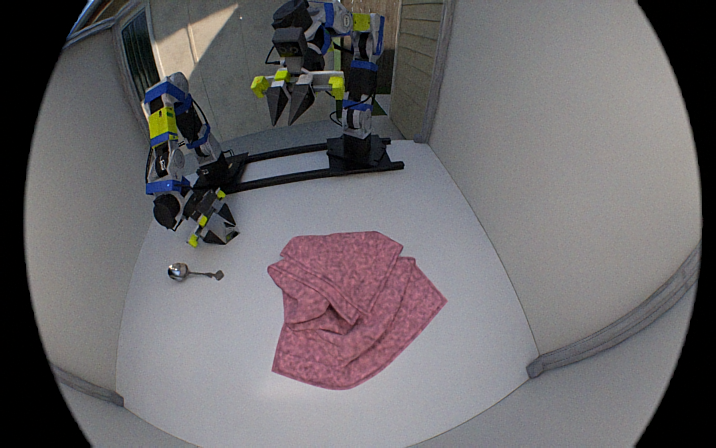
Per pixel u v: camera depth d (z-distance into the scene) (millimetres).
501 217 435
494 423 181
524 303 361
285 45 204
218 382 258
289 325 313
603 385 65
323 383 287
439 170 659
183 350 276
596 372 97
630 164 98
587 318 185
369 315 360
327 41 281
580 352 173
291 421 241
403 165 635
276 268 384
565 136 221
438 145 692
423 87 1538
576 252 226
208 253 429
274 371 290
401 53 1750
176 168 311
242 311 355
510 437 122
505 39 276
